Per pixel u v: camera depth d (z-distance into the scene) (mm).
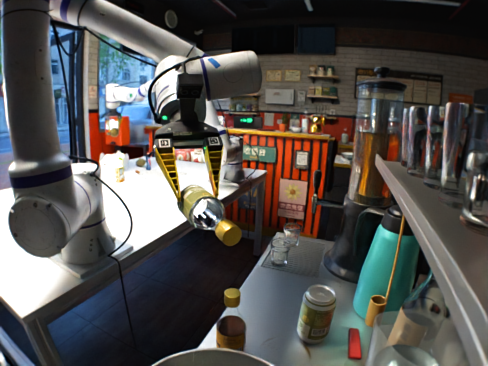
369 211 550
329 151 4112
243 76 552
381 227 513
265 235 2762
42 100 503
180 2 3679
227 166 1740
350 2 3296
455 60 3308
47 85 513
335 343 464
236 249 2461
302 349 456
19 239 511
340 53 4054
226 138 1566
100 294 1691
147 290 1797
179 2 3678
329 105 4320
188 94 436
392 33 3635
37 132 503
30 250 521
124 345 1282
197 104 504
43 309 553
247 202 2724
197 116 511
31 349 1110
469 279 106
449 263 129
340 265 703
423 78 3577
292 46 4283
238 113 4745
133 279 1911
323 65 4031
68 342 1226
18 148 492
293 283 675
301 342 474
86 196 672
